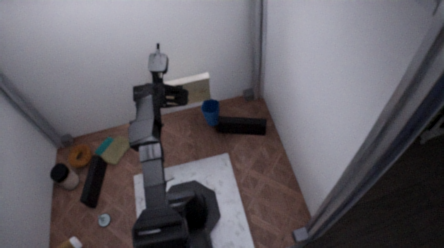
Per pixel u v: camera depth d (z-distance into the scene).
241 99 1.151
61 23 0.706
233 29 0.880
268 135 1.043
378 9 0.333
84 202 0.875
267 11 0.804
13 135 0.817
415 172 1.656
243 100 1.147
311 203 0.826
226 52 0.953
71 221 0.905
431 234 1.423
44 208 0.895
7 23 0.650
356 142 0.482
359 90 0.434
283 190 0.917
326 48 0.510
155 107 0.603
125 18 0.753
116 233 0.874
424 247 1.388
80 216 0.915
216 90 1.100
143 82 0.971
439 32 0.208
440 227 1.436
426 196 1.557
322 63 0.544
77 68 0.845
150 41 0.840
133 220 0.897
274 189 0.922
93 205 0.908
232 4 0.803
